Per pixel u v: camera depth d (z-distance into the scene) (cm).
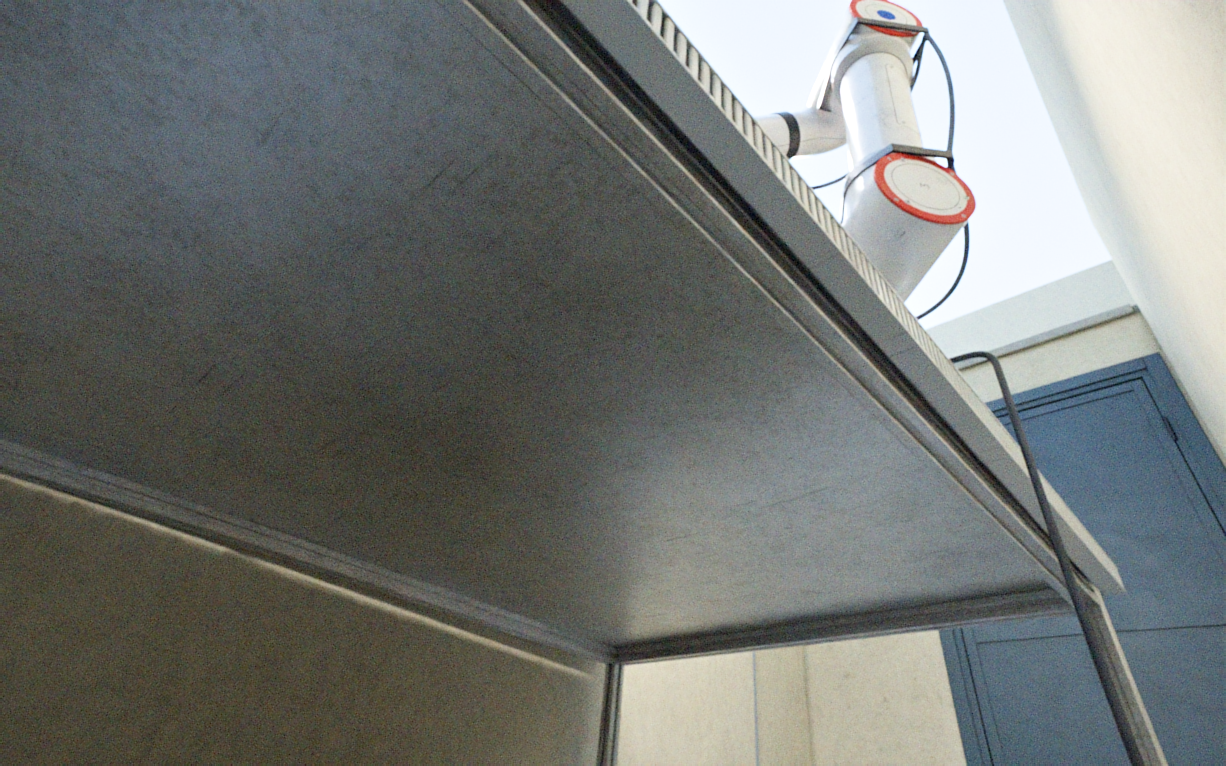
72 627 100.6
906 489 85.2
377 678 131.9
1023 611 110.6
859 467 81.5
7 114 49.0
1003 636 242.0
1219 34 59.6
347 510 108.2
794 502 91.2
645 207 51.0
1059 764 214.2
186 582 113.3
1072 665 224.4
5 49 44.7
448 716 140.3
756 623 141.2
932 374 61.2
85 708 98.6
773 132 101.3
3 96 47.8
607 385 71.5
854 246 54.1
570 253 55.7
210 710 109.5
